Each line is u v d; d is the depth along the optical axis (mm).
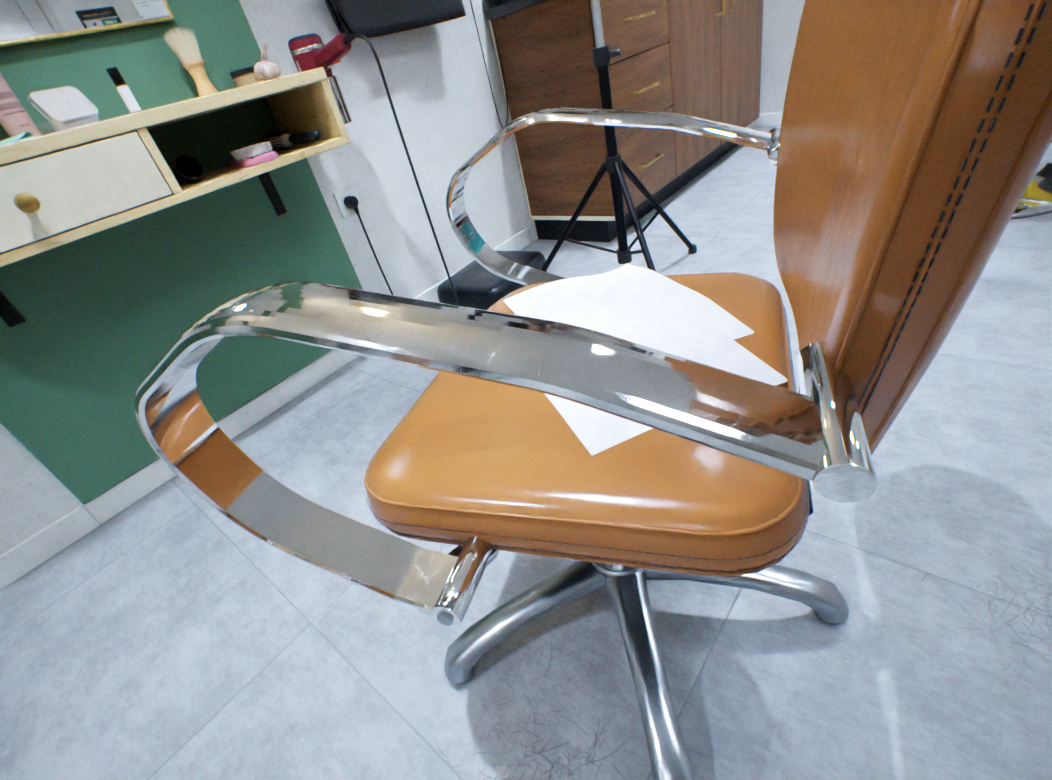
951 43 164
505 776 662
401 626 876
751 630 739
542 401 523
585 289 718
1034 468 845
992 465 868
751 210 2051
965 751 579
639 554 398
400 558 449
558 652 777
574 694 723
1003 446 893
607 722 685
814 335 344
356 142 1619
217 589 1043
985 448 898
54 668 973
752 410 224
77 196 919
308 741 755
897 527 816
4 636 1072
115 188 957
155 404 384
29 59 1040
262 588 1017
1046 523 767
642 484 408
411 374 1591
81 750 825
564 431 478
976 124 167
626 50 1804
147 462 1356
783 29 2785
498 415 520
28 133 963
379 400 1507
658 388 227
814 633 717
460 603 408
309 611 945
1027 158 171
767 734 634
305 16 1428
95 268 1189
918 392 1042
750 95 2708
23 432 1157
